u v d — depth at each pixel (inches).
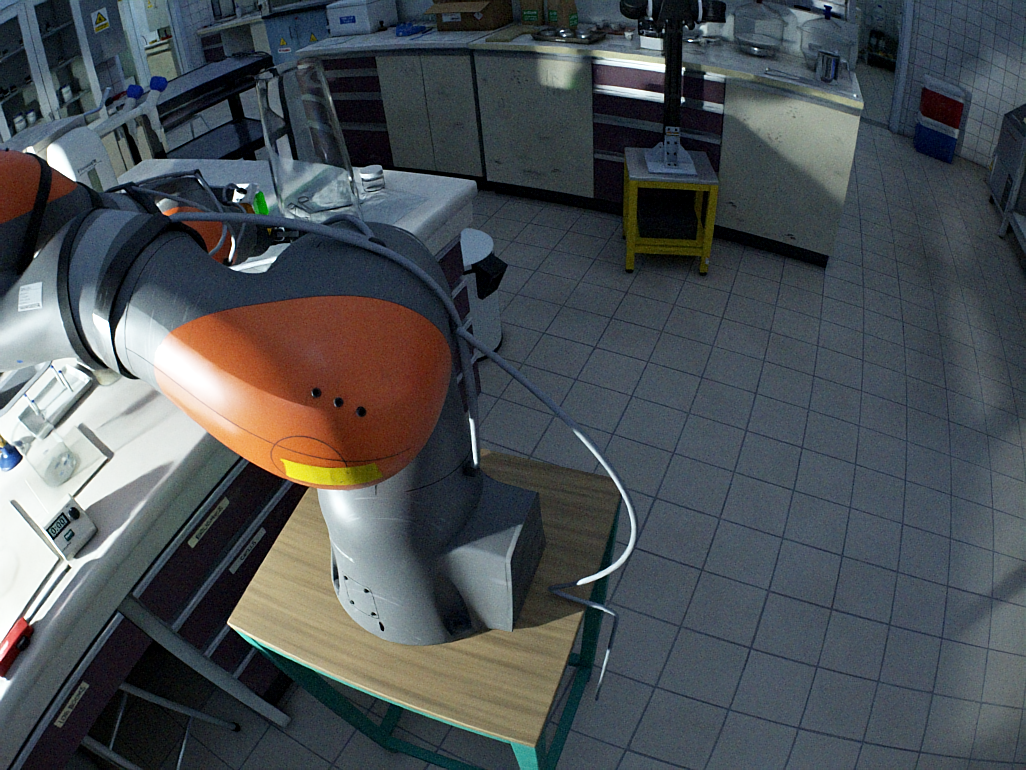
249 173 62.39
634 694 53.09
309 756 49.78
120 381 38.11
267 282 15.34
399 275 16.49
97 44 110.29
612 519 29.65
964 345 83.18
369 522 21.44
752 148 90.53
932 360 81.35
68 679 25.92
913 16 124.24
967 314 89.06
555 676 24.05
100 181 35.43
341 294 15.32
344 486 16.15
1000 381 76.25
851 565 59.48
